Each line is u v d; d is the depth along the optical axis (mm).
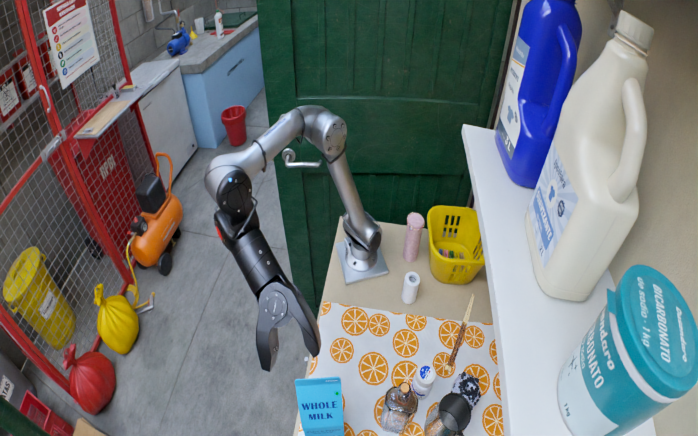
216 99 2825
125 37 2174
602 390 207
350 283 937
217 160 481
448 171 1208
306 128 585
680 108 244
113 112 1379
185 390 1502
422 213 1356
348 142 1114
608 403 201
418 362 789
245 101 3462
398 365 783
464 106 1043
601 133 276
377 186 1259
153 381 1499
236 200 479
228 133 2909
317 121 592
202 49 2690
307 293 1626
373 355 798
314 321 555
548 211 354
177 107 2482
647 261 308
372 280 951
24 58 1055
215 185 462
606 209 265
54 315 1387
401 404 577
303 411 511
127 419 1326
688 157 236
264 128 3223
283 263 2113
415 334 841
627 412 186
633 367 174
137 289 1797
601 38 411
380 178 1236
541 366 303
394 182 1245
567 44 365
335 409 518
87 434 1176
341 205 1308
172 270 2008
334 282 940
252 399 1524
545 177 373
